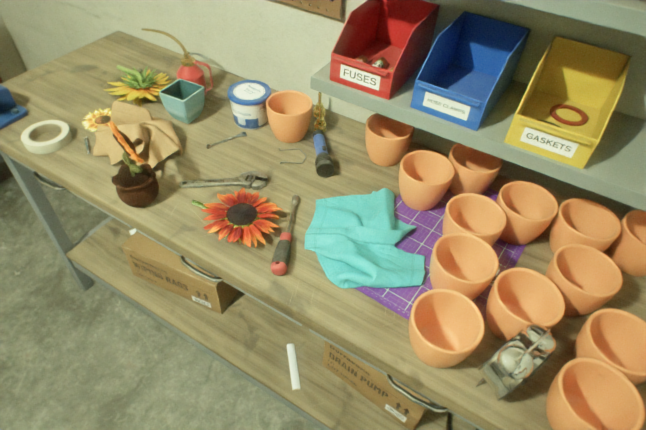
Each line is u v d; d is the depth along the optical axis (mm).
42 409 1590
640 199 781
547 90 975
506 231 984
